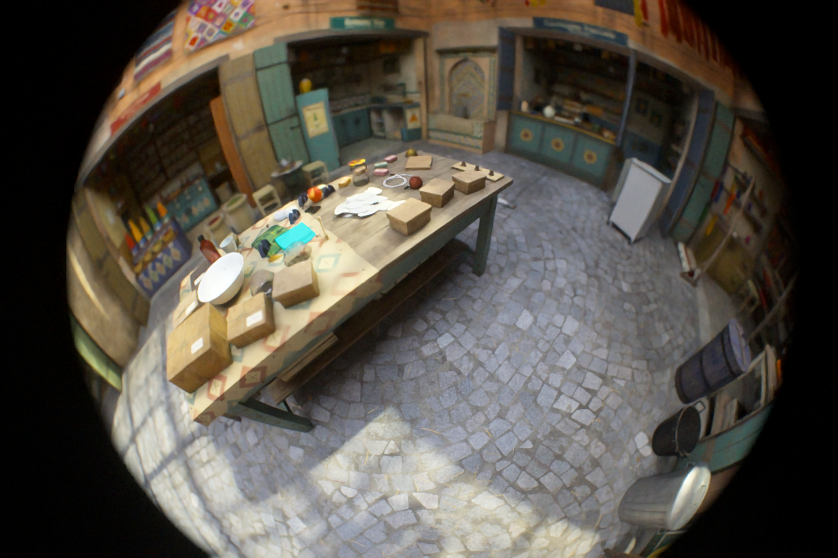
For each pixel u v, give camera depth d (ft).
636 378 3.269
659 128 8.082
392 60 11.532
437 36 9.303
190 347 1.190
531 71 9.496
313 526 1.589
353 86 13.609
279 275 2.000
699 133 3.174
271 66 4.959
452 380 3.849
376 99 15.125
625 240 6.556
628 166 5.713
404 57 10.900
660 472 1.431
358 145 14.771
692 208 5.258
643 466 1.786
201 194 8.522
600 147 8.142
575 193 8.908
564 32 5.214
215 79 3.952
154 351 3.223
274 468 2.313
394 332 4.588
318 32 5.404
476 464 2.720
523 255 6.081
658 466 1.577
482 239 4.743
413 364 4.094
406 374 3.950
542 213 7.603
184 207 7.766
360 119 14.411
